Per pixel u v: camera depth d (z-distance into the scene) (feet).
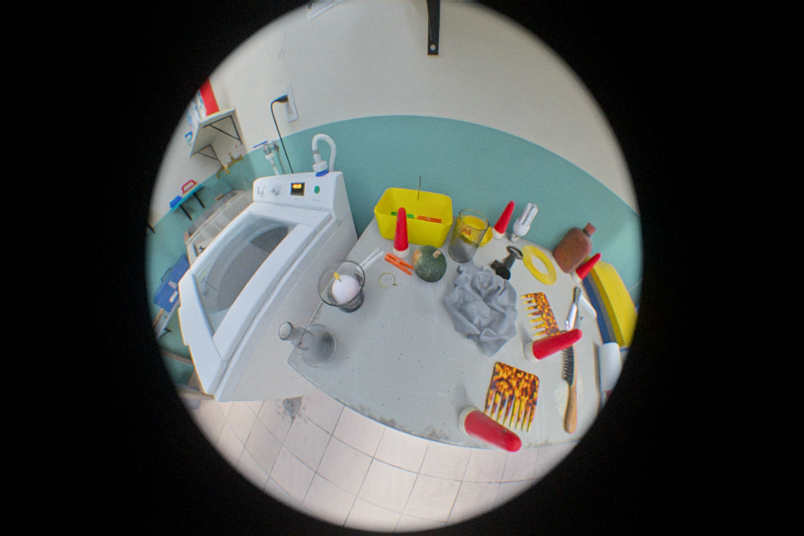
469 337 0.666
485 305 0.753
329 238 1.214
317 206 1.193
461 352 0.662
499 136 0.750
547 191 0.808
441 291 0.894
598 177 0.456
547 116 0.475
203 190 2.023
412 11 0.307
